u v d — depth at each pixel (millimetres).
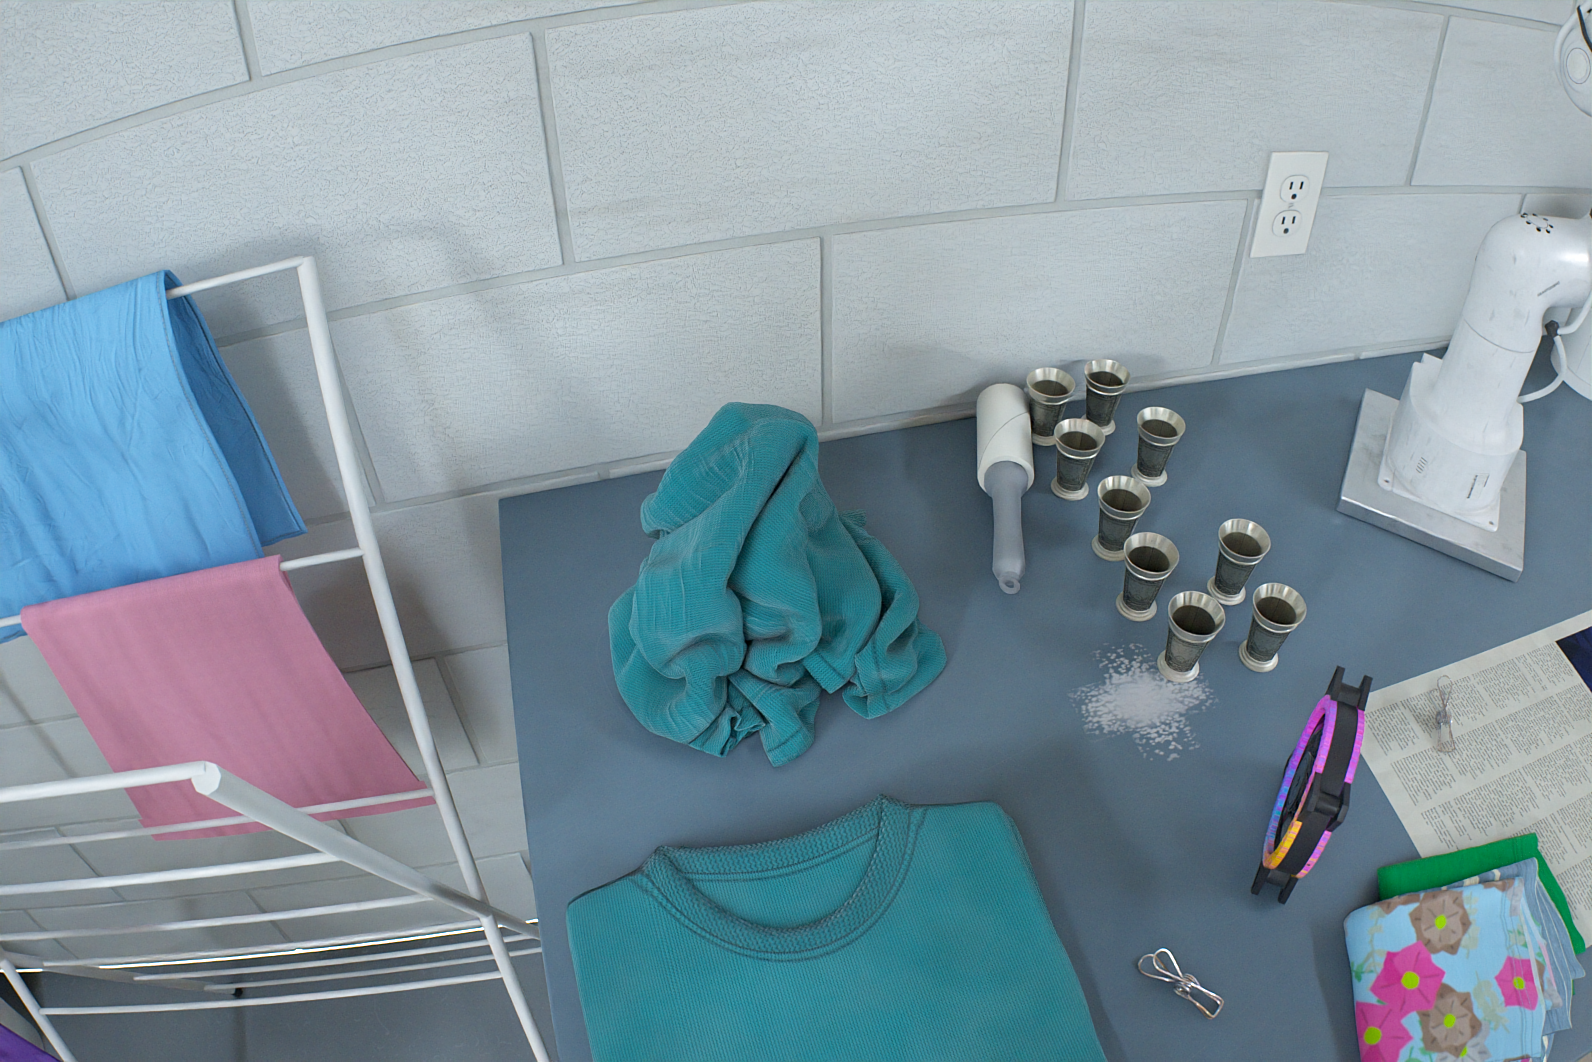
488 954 1443
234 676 782
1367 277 1026
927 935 618
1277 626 753
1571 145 958
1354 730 612
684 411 943
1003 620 841
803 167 810
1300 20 801
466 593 1022
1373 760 730
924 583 870
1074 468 912
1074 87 815
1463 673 784
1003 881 637
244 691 796
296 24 626
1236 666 801
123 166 648
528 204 773
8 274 666
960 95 796
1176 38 795
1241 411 1027
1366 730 750
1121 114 837
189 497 725
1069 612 845
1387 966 590
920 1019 576
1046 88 807
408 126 704
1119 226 916
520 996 920
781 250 857
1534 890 619
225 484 732
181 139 652
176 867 1218
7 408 631
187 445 697
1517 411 887
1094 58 796
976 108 807
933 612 848
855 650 772
